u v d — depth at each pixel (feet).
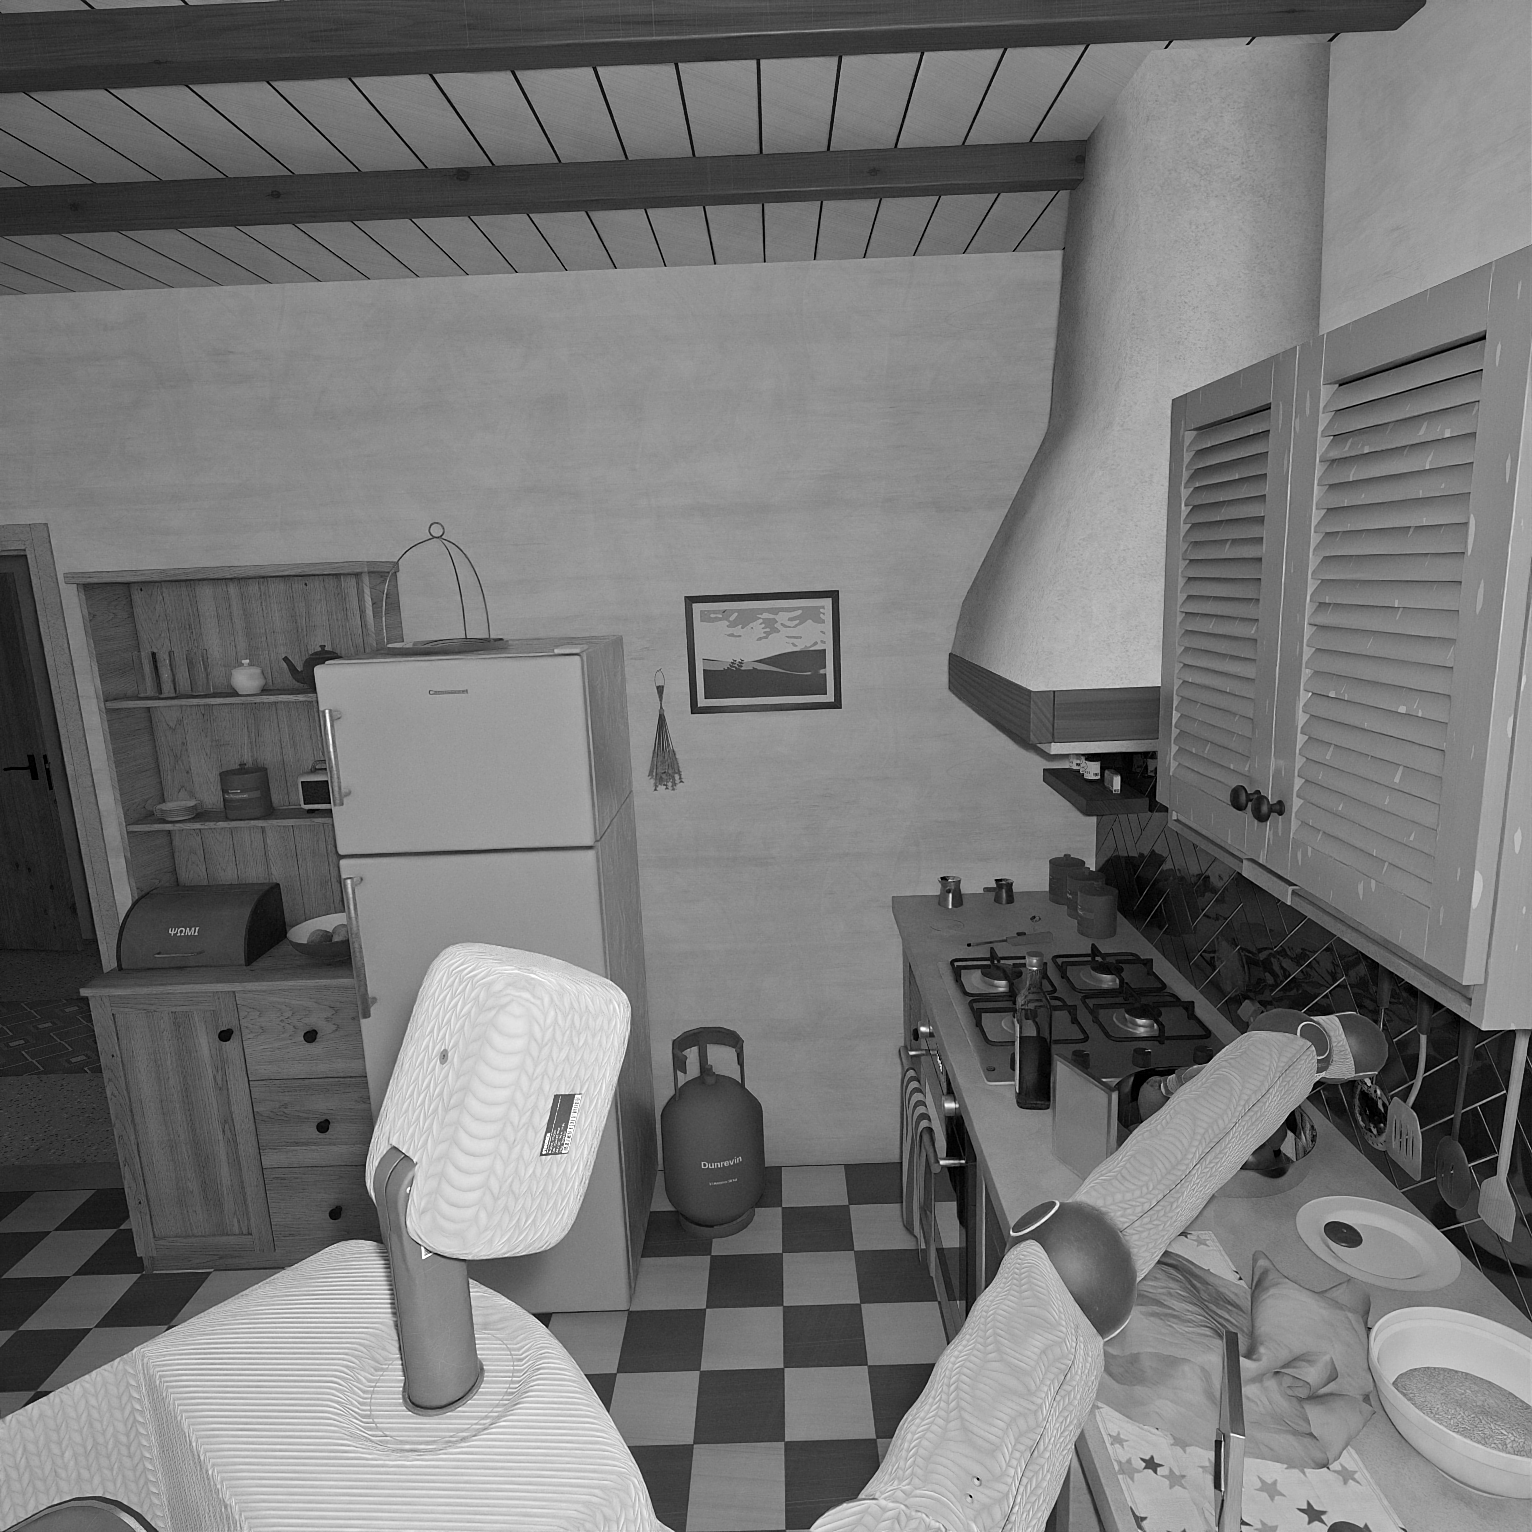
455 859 7.416
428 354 8.743
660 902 9.751
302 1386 1.731
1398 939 3.248
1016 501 7.169
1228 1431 3.041
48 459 8.930
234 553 9.091
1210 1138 3.262
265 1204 8.838
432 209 6.439
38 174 6.214
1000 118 5.962
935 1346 7.864
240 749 9.390
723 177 6.357
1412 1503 3.354
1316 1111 5.713
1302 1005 5.834
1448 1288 4.316
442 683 7.151
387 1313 1.897
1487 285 2.739
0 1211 10.078
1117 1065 6.279
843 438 8.874
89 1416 1.857
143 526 9.045
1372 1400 3.765
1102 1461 3.555
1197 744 4.812
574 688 7.155
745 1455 6.961
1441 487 2.972
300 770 9.429
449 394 8.809
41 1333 8.382
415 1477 1.546
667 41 4.521
